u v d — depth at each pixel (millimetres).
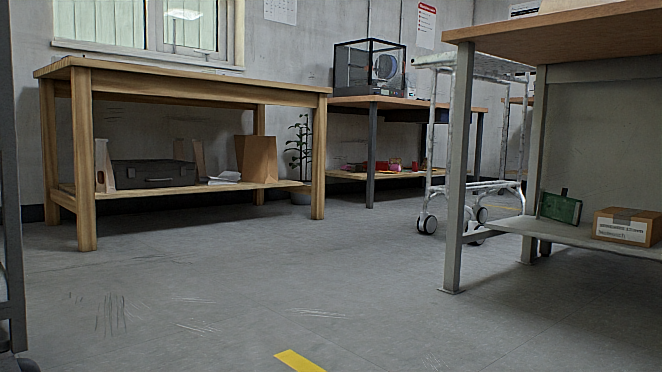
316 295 1489
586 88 1809
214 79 2214
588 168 1821
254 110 3221
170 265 1772
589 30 1263
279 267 1787
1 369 842
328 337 1184
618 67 1654
